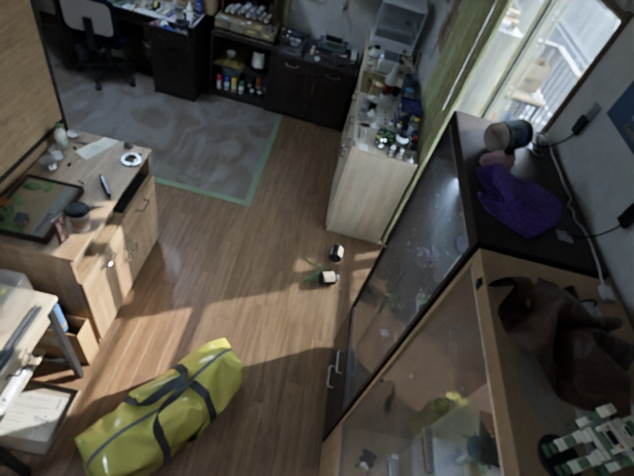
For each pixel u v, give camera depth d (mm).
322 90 3824
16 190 1848
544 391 737
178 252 2770
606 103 1165
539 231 1005
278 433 2171
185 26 3301
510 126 1181
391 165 2680
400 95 3225
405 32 3877
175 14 3440
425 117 2845
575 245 1032
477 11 2289
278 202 3288
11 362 1444
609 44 1204
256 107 4084
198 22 3458
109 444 1676
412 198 1635
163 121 3626
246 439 2118
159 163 3277
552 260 976
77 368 2044
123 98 3712
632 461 546
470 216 1034
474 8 2370
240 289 2689
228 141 3645
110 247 2040
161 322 2425
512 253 975
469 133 1281
